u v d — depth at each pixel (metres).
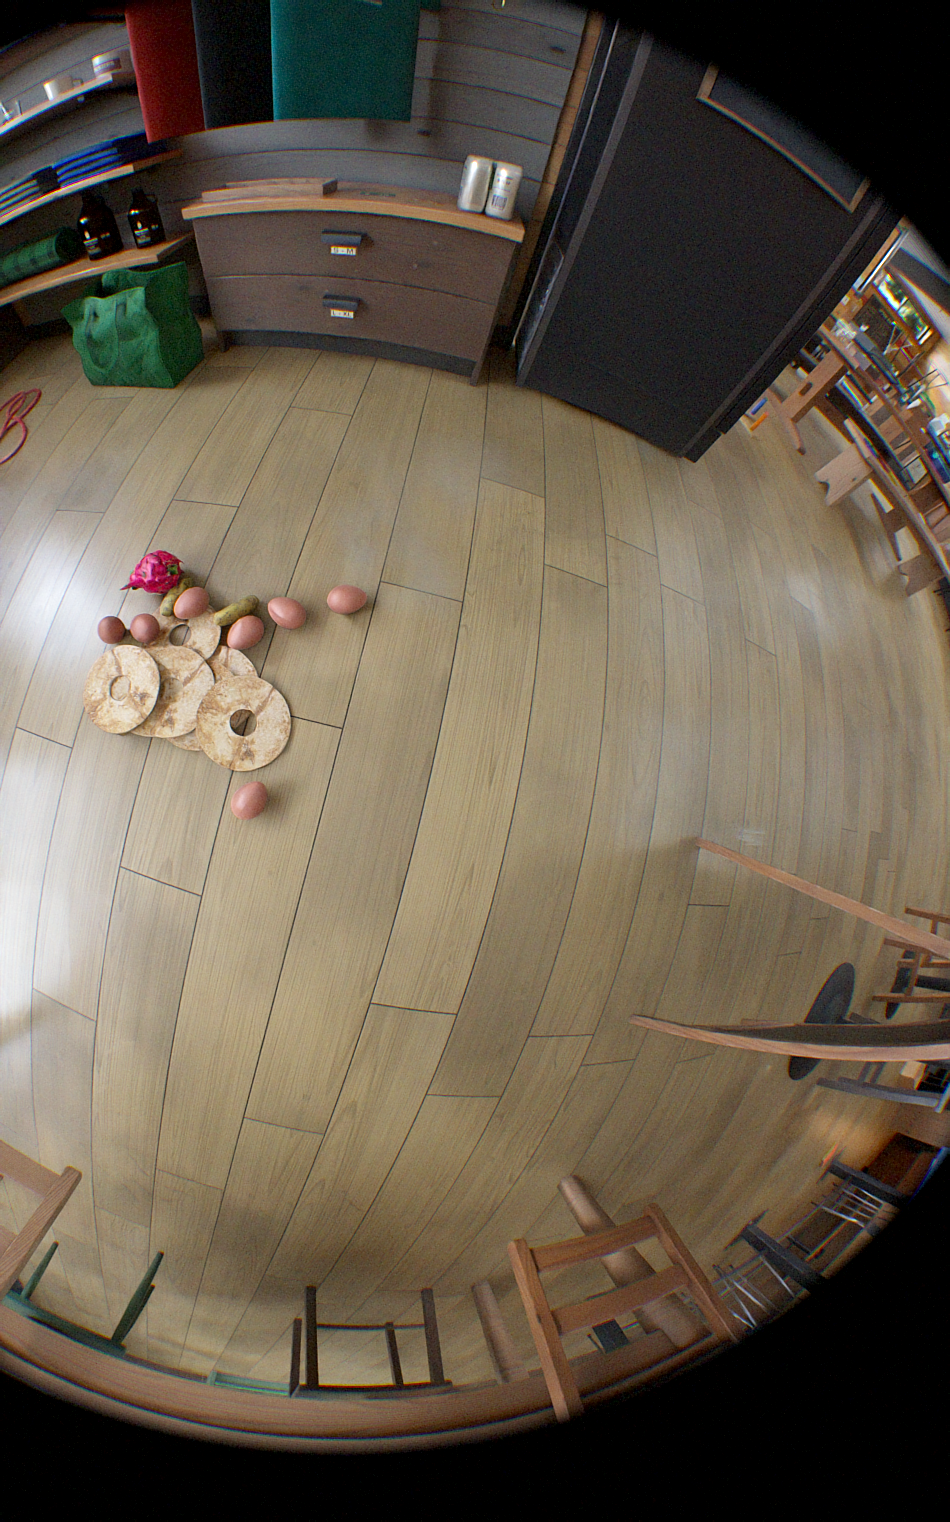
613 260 0.480
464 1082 0.644
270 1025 0.672
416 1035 0.672
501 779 0.781
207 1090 0.629
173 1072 0.636
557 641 0.843
